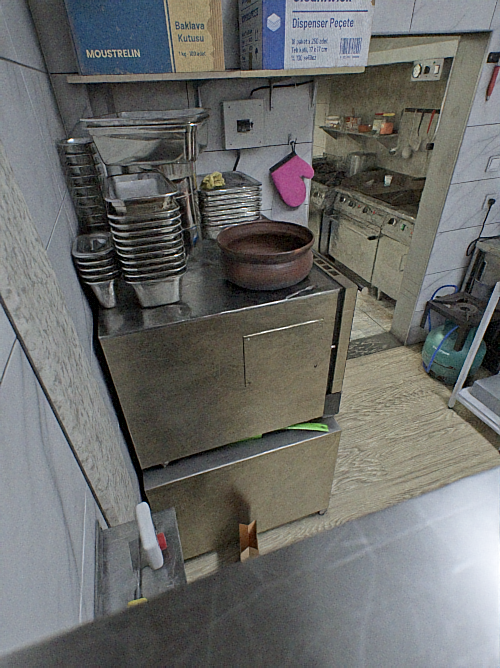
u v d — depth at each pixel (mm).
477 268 2480
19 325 449
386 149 3770
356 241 3486
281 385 1231
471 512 154
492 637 121
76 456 578
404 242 2883
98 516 645
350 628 123
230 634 123
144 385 1046
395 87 3493
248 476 1389
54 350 544
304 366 1211
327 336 1175
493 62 1857
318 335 1154
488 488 163
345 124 4074
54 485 463
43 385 494
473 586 132
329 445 1453
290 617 127
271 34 1255
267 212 1910
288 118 1697
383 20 1609
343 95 4260
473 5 1696
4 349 401
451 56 2154
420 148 3355
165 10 1134
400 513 155
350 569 138
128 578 576
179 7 1140
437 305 2354
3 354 395
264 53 1278
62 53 1299
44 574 382
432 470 1956
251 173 1776
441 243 2414
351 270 4050
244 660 118
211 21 1182
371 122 3902
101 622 128
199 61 1227
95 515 627
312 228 4000
